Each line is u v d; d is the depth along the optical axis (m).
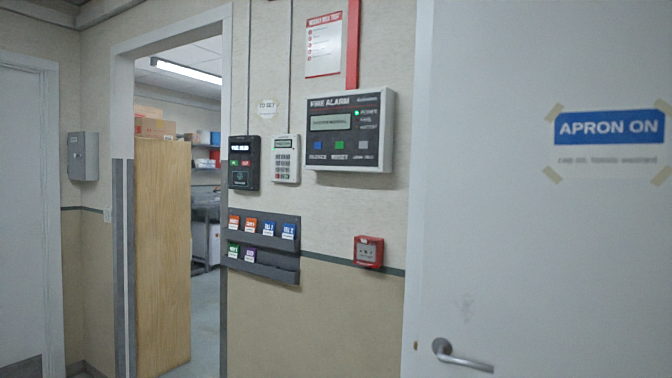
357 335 1.121
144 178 2.145
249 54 1.340
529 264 0.769
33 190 2.069
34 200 2.076
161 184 2.244
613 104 0.696
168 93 4.568
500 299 0.795
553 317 0.755
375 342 1.086
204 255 4.709
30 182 2.054
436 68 0.828
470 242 0.816
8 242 1.980
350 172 1.115
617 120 0.694
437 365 0.858
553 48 0.733
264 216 1.324
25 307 2.064
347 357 1.145
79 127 2.212
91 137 2.032
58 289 2.151
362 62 1.078
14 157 1.982
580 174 0.723
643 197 0.683
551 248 0.751
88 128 2.147
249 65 1.343
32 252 2.081
